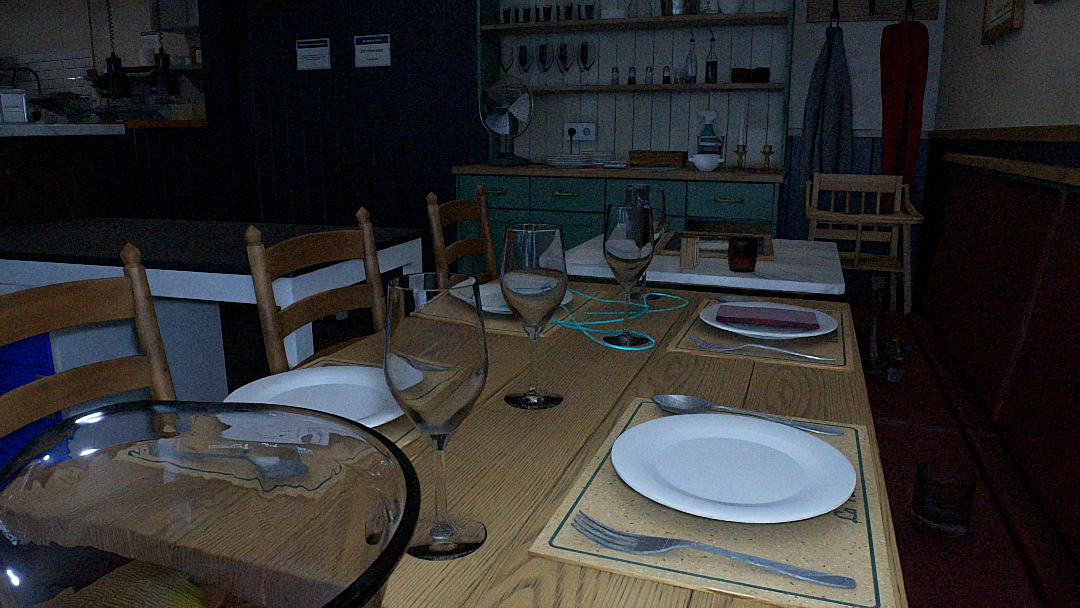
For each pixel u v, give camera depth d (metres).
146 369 1.054
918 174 3.120
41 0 7.854
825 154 3.053
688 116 3.387
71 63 7.873
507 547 0.536
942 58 2.963
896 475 1.250
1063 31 1.472
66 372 0.943
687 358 0.990
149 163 4.690
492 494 0.614
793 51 3.202
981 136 2.065
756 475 0.617
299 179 4.285
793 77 3.226
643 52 3.394
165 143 4.601
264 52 4.180
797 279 1.530
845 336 1.081
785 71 2.981
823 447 0.652
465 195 3.353
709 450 0.667
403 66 3.884
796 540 0.534
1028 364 1.278
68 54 7.861
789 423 0.741
